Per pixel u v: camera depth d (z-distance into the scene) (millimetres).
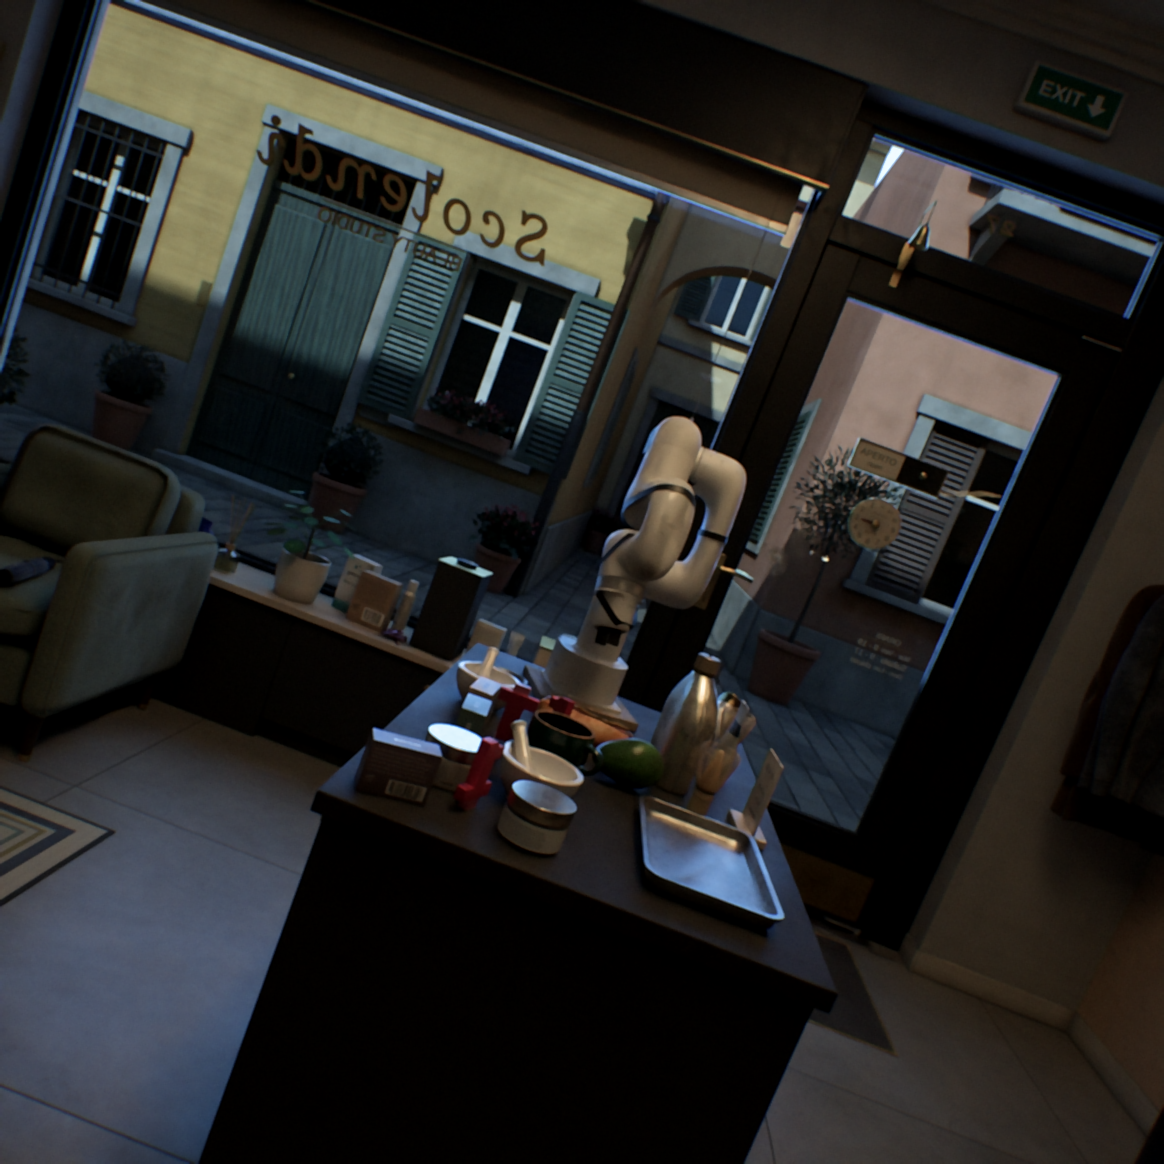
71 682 2310
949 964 3084
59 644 2233
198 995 1756
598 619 1426
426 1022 954
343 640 2941
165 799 2415
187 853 2209
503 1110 958
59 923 1809
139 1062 1550
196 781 2571
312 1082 970
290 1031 966
